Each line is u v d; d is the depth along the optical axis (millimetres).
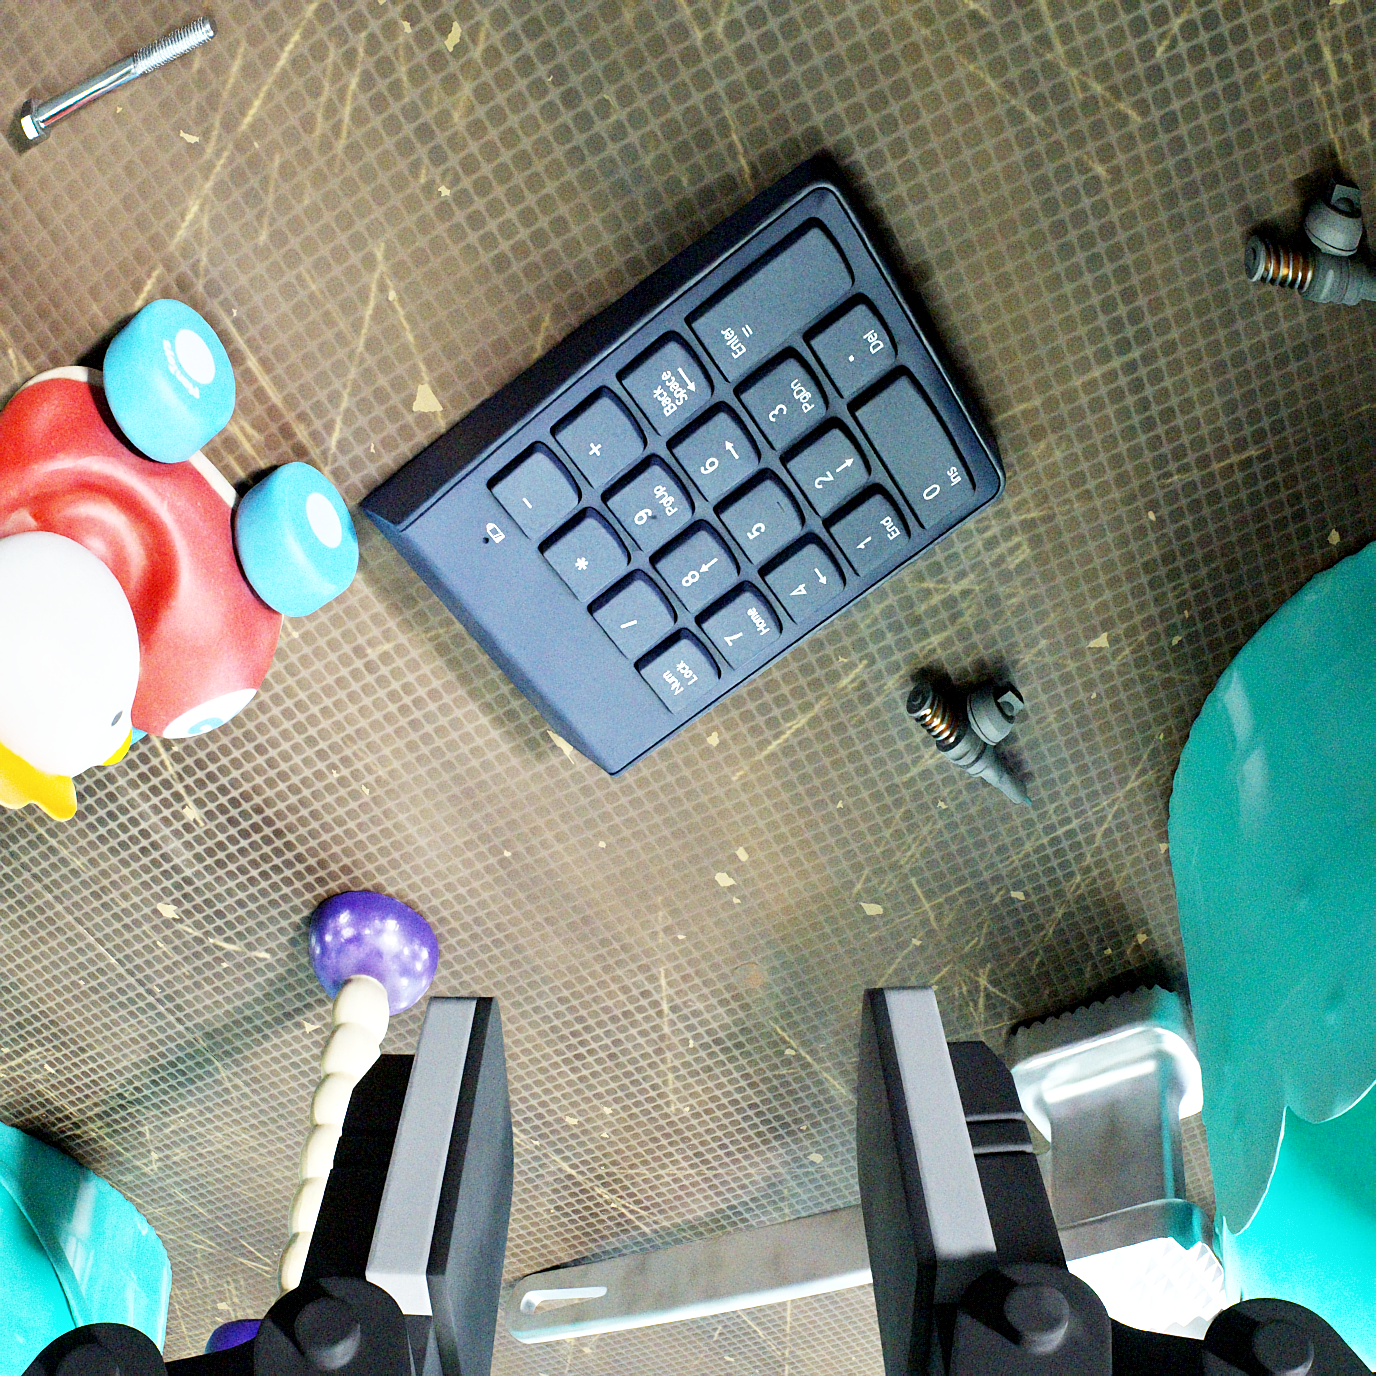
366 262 282
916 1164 111
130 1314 490
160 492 284
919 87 260
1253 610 338
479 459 285
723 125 265
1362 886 271
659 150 269
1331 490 316
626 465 290
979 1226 104
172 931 411
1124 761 369
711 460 289
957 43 255
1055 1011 434
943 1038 125
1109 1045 413
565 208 276
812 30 254
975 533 324
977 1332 94
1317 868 286
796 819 380
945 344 295
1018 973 422
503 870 392
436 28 252
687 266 273
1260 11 247
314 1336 91
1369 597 312
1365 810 280
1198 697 355
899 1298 110
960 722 349
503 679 350
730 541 303
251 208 273
